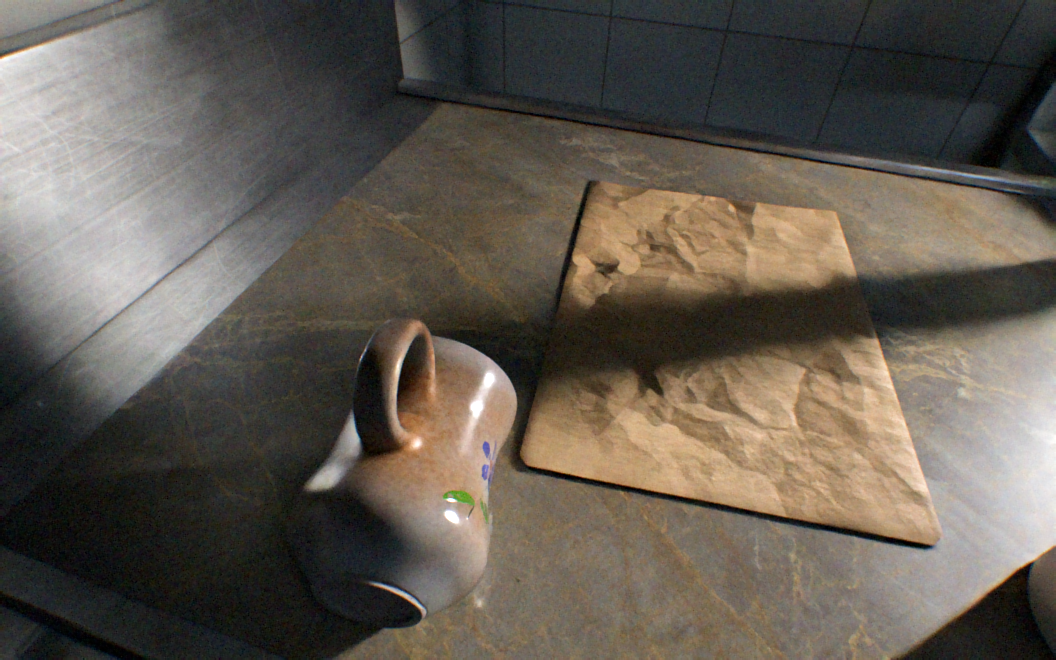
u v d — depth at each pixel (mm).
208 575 245
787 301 385
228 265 401
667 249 424
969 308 387
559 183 492
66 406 309
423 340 223
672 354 346
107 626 231
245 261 404
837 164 535
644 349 349
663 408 316
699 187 494
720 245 430
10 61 274
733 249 427
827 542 264
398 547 186
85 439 292
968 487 287
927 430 312
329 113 518
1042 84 638
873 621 239
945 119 707
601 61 785
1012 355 356
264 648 225
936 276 412
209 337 347
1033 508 279
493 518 267
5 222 288
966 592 249
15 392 311
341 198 468
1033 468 296
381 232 432
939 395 330
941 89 687
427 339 224
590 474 283
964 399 329
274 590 241
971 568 257
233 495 272
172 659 223
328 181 487
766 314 375
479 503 213
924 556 260
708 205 471
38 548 251
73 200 317
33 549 251
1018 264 425
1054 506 280
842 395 327
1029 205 488
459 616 236
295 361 335
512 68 830
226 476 279
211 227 416
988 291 401
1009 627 239
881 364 344
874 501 278
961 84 678
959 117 701
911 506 275
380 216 447
